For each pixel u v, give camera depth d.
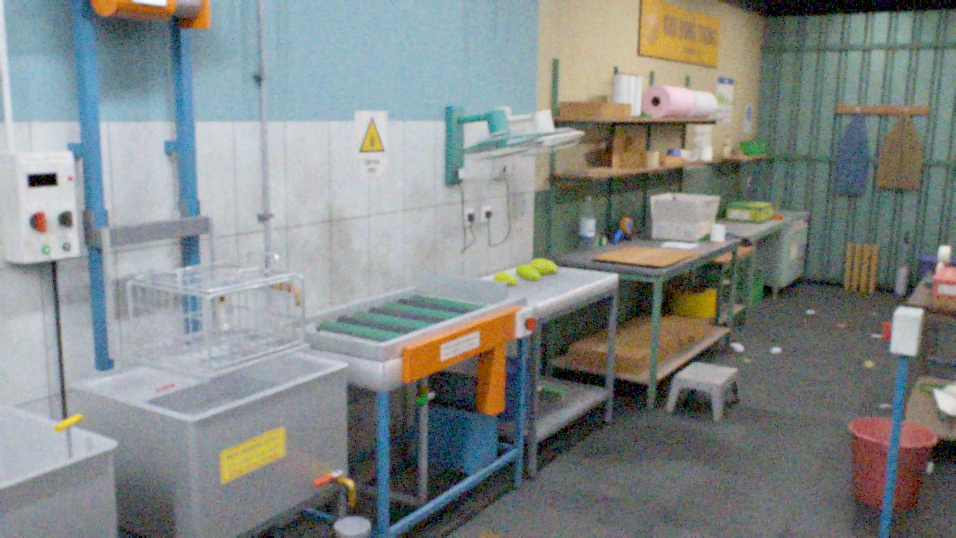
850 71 8.374
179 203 2.825
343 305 3.519
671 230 5.883
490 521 3.597
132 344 2.540
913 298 4.315
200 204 2.989
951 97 7.963
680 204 5.800
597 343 5.360
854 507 3.783
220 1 2.967
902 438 3.938
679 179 7.117
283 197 3.322
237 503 2.419
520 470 3.890
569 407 4.407
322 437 2.695
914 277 8.369
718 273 6.321
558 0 5.017
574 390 4.677
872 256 8.360
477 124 4.428
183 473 2.297
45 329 2.557
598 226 5.847
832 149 8.579
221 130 3.031
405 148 3.938
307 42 3.340
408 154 3.962
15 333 2.481
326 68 3.445
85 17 2.442
